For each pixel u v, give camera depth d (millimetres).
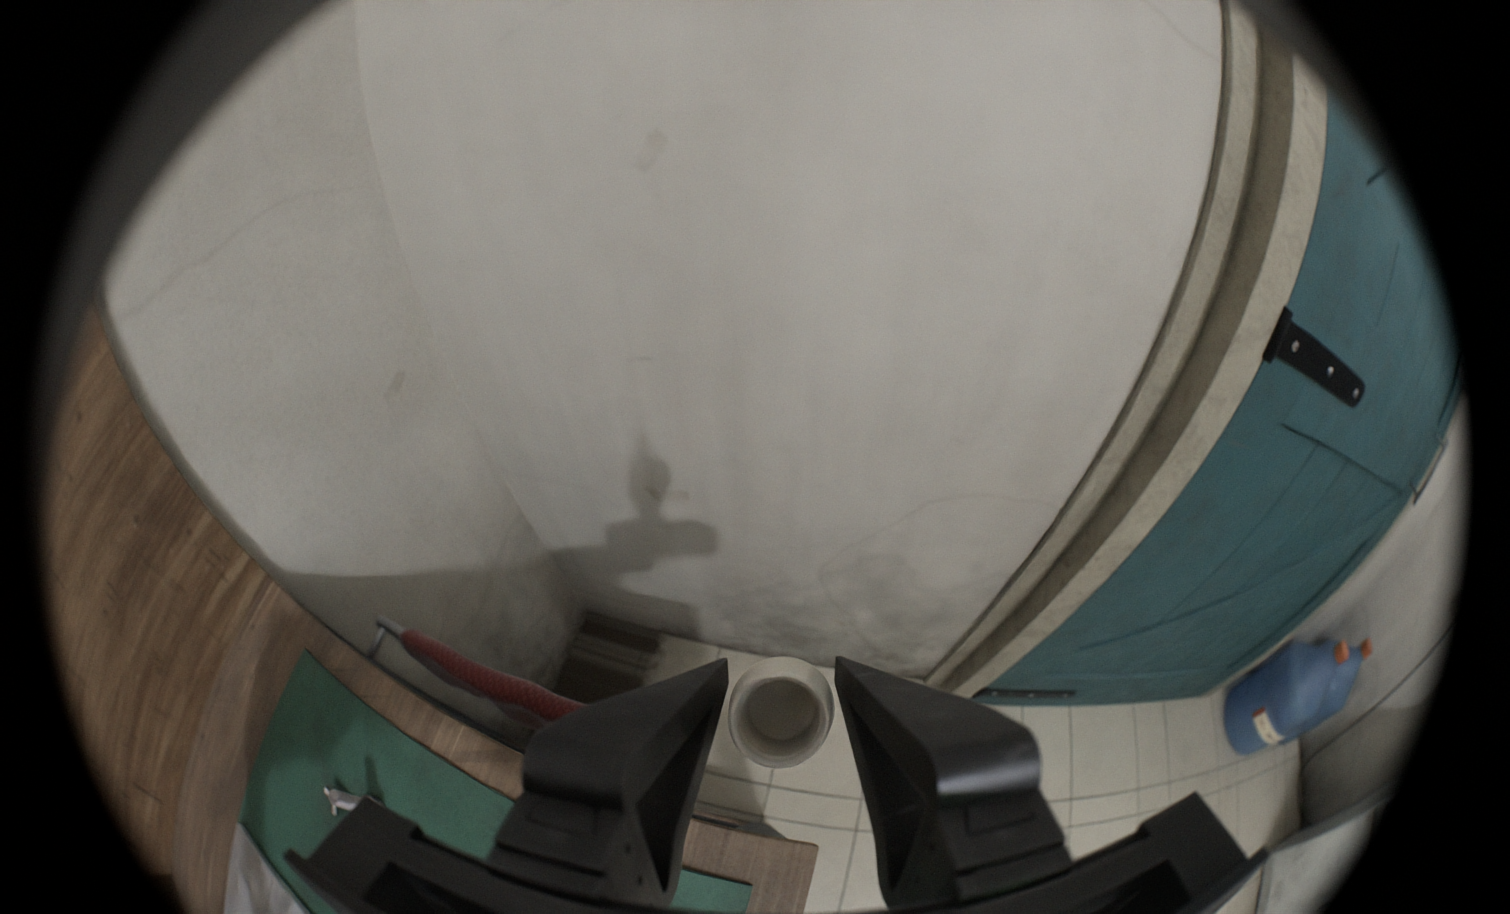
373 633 481
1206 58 103
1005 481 511
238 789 129
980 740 58
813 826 785
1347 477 219
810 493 612
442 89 287
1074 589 534
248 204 197
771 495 634
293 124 203
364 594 469
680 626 1075
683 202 368
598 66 276
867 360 447
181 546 178
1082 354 365
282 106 173
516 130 327
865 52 237
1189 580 473
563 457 688
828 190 333
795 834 774
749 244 387
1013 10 170
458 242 435
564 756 60
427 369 557
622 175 356
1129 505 410
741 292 425
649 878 60
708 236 389
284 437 330
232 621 238
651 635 1142
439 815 182
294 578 349
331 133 263
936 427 483
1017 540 580
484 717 739
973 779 53
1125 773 717
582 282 452
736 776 879
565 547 920
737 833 198
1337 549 285
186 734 124
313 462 378
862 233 354
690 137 320
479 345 553
